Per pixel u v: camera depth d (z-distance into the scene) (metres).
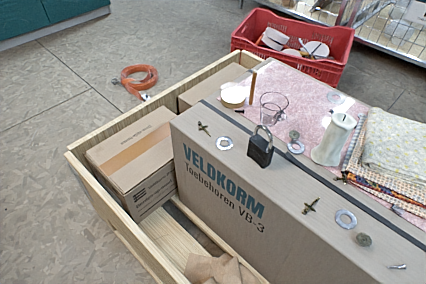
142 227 0.881
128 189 0.763
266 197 0.552
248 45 1.520
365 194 0.555
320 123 0.679
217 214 0.776
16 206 1.075
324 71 1.451
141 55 1.770
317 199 0.541
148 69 1.630
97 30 1.963
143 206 0.854
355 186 0.564
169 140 0.881
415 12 1.467
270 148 0.554
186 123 0.672
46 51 1.777
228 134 0.652
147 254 0.688
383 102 1.526
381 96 1.559
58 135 1.318
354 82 1.637
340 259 0.491
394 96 1.561
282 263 0.659
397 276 0.456
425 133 0.620
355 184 0.559
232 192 0.642
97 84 1.572
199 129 0.655
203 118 0.685
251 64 1.194
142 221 0.894
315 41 1.706
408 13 1.489
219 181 0.658
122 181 0.779
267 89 0.760
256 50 1.535
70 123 1.370
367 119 0.658
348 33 1.630
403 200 0.536
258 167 0.593
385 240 0.494
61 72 1.637
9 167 1.193
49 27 1.894
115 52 1.786
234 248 0.826
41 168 1.193
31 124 1.360
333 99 0.737
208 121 0.678
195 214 0.907
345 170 0.567
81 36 1.906
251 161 0.603
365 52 1.853
